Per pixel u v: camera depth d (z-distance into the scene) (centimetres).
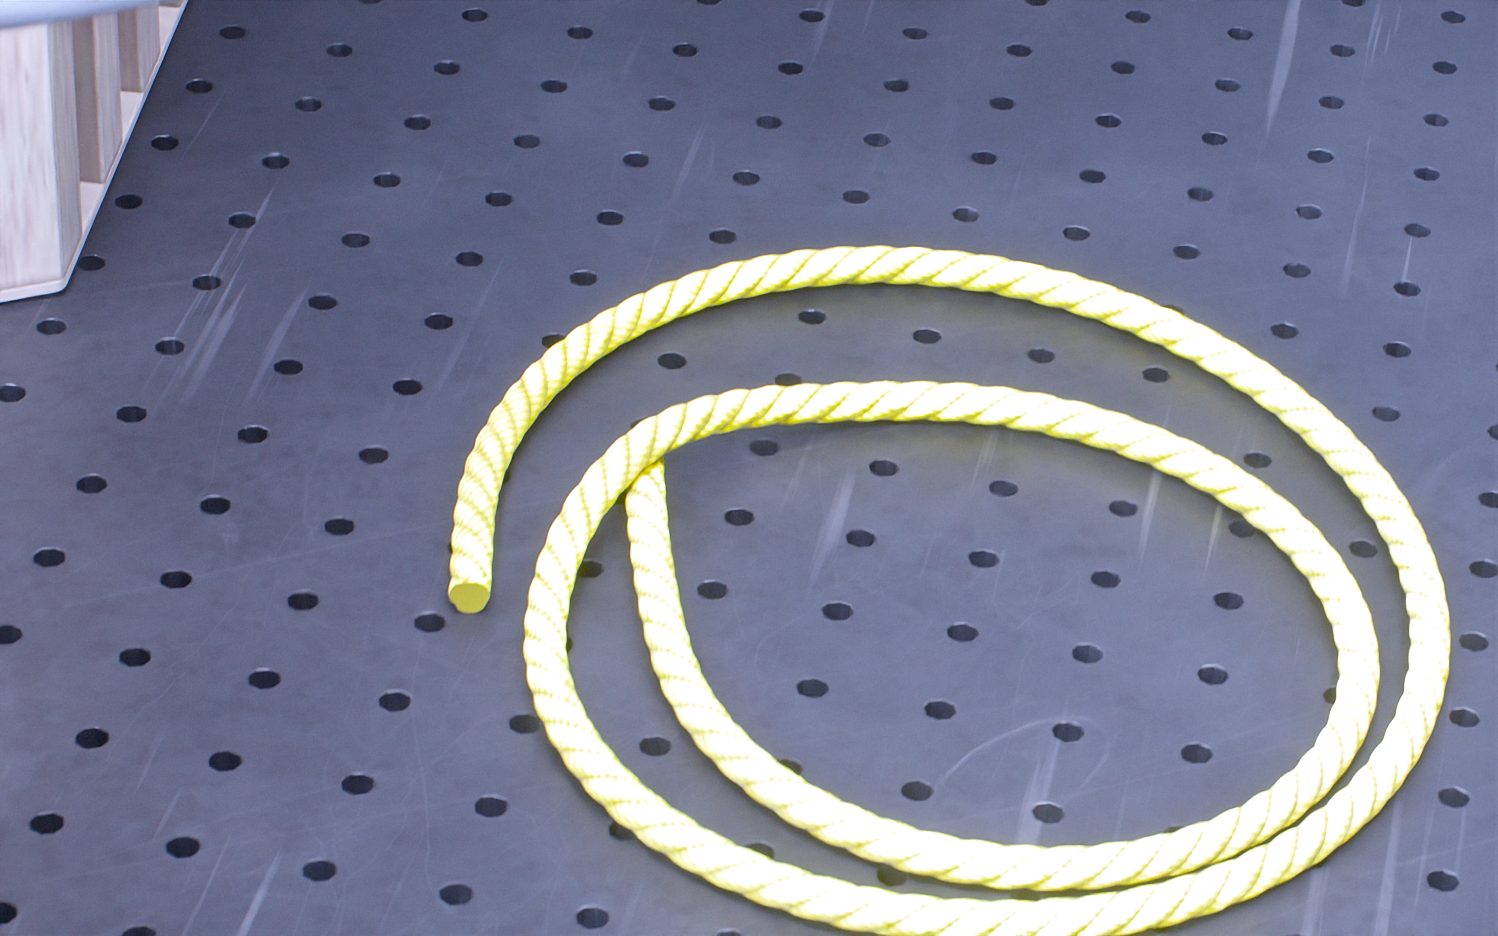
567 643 86.2
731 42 104.4
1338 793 84.0
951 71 104.6
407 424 91.0
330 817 81.2
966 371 94.9
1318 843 82.9
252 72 100.9
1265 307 98.2
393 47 102.5
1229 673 87.7
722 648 86.4
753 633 86.9
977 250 98.6
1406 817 84.8
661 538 87.7
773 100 102.6
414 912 79.5
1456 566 91.4
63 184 91.9
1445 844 84.3
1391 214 101.8
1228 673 87.7
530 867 80.8
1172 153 102.8
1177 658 87.9
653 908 80.3
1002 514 91.0
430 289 94.9
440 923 79.3
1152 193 101.4
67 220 92.7
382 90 101.0
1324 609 89.7
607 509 88.1
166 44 100.8
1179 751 85.6
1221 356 95.2
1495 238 101.5
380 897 79.7
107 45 94.7
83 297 93.2
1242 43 107.2
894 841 81.4
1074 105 104.0
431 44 102.8
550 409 92.0
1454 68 107.6
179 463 89.1
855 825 81.6
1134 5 108.0
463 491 88.3
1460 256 100.8
